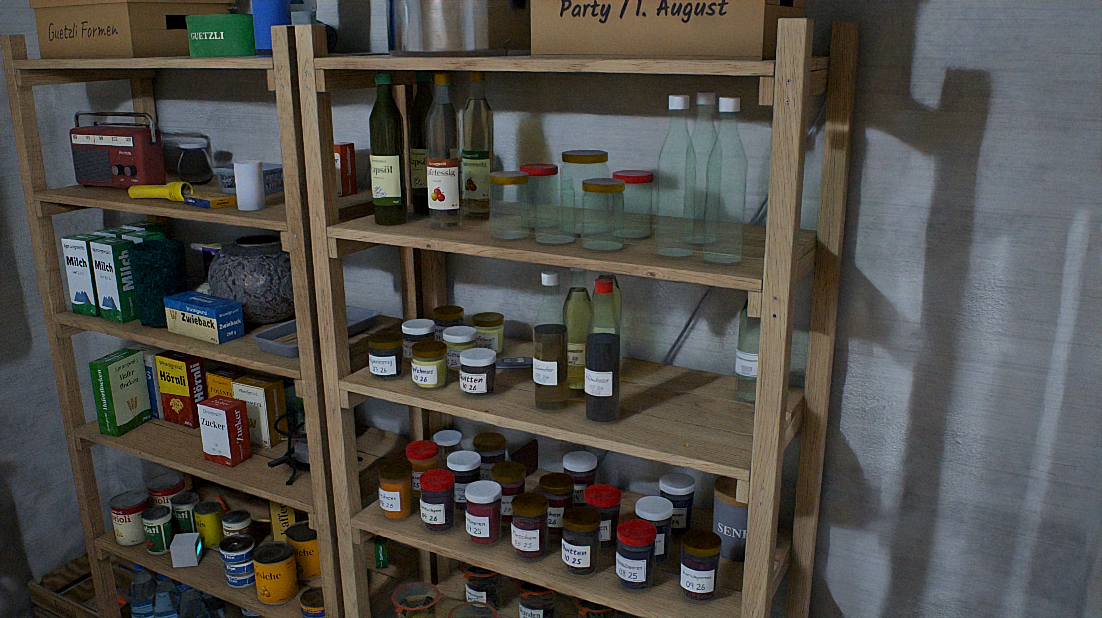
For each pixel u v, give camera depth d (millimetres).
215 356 2027
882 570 1836
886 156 1621
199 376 2385
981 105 1532
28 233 2704
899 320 1686
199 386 2389
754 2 1322
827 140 1616
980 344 1626
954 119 1557
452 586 2289
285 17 1808
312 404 1915
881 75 1594
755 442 1447
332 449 1921
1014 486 1663
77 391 2394
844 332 1746
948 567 1764
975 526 1717
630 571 1669
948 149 1570
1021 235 1552
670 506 1763
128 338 2168
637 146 1851
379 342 1831
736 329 1852
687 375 1874
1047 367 1580
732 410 1699
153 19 1995
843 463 1816
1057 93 1466
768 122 1709
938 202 1601
